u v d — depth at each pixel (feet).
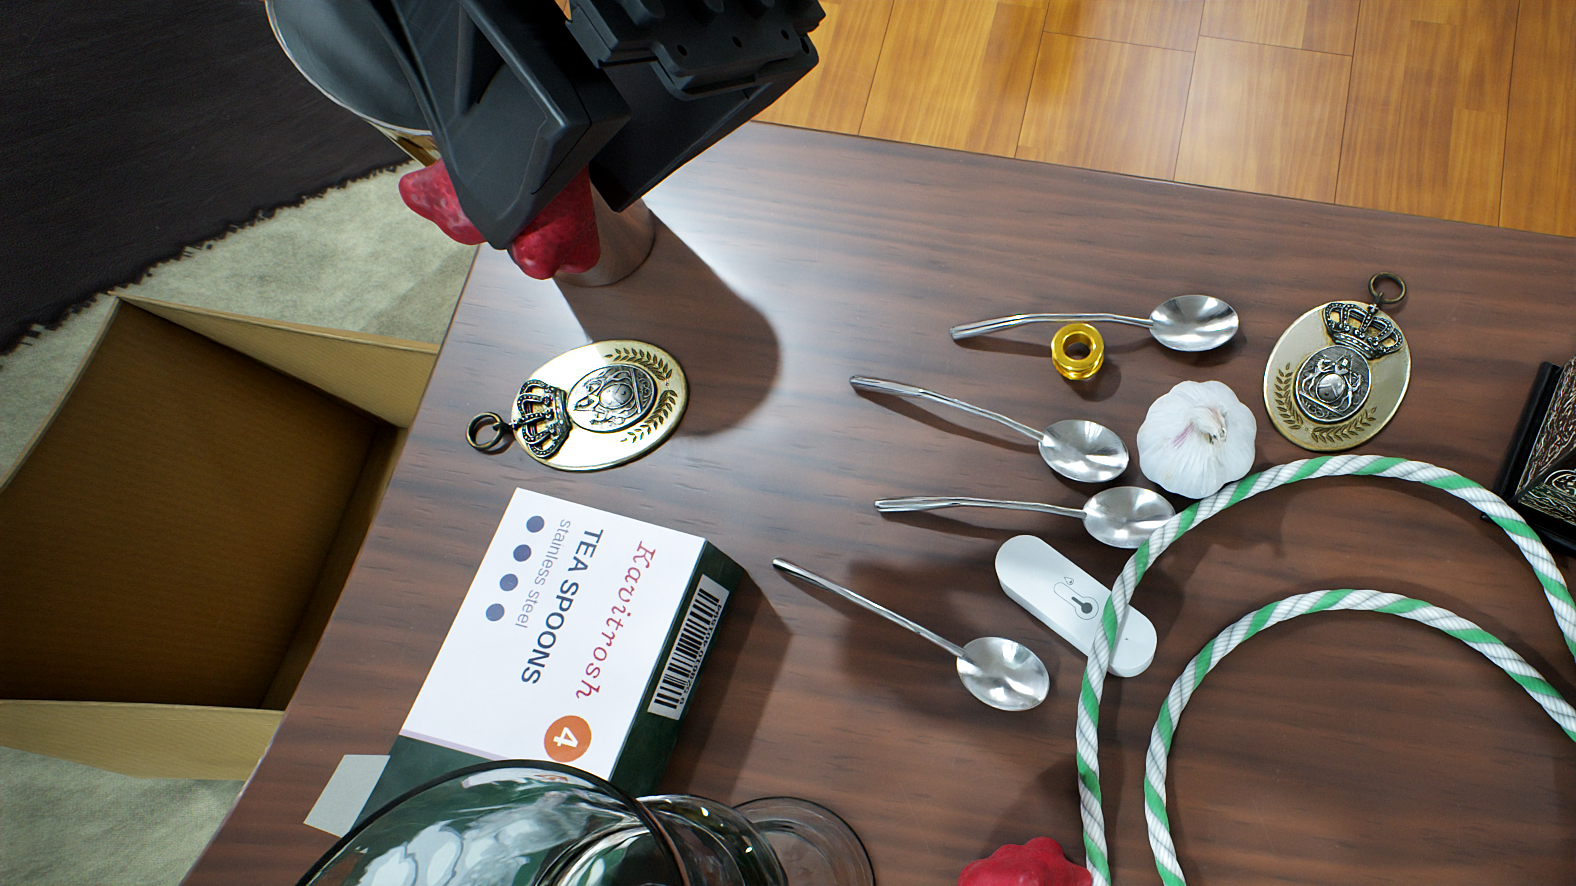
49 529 2.647
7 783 3.072
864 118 3.715
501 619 1.186
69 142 3.586
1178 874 1.217
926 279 1.464
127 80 3.650
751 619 1.329
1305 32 3.813
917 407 1.410
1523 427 1.369
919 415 1.407
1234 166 3.657
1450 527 1.361
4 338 3.412
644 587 1.196
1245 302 1.453
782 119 3.715
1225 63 3.777
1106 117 3.715
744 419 1.405
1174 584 1.340
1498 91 3.739
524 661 1.172
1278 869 1.243
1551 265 1.467
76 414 2.662
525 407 1.400
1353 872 1.242
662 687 1.207
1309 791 1.268
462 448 1.394
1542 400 1.372
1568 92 3.735
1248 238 1.481
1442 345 1.433
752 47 0.789
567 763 1.141
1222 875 1.241
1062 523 1.364
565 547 1.209
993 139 3.690
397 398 3.070
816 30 3.820
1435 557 1.350
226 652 2.989
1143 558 1.269
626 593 1.194
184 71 3.670
